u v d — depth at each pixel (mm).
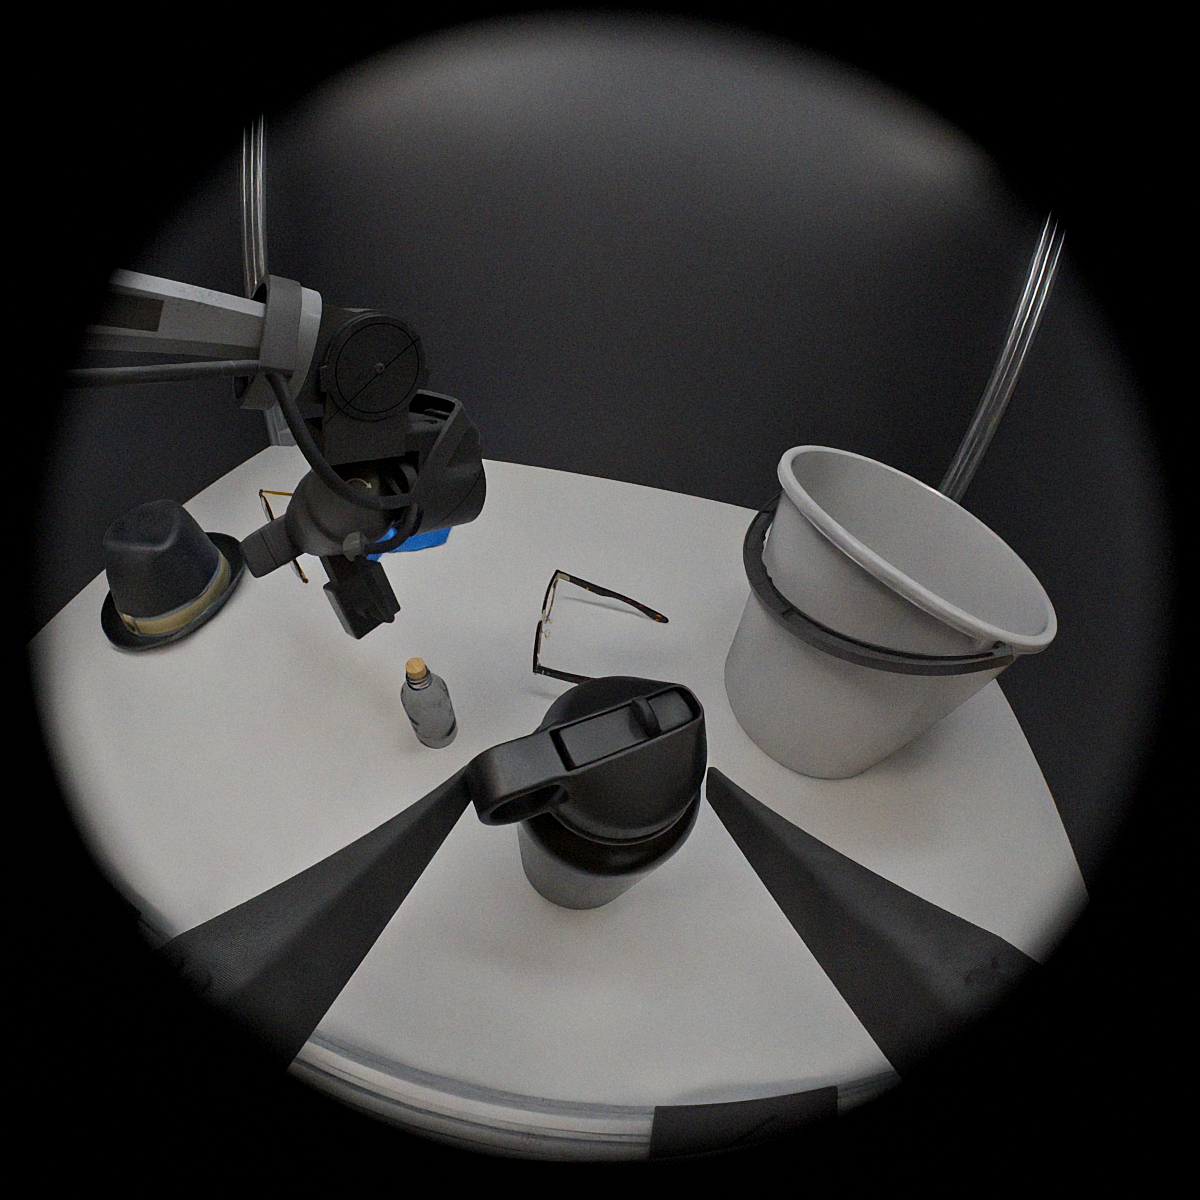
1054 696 367
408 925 214
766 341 575
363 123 356
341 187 433
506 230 503
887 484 383
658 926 242
